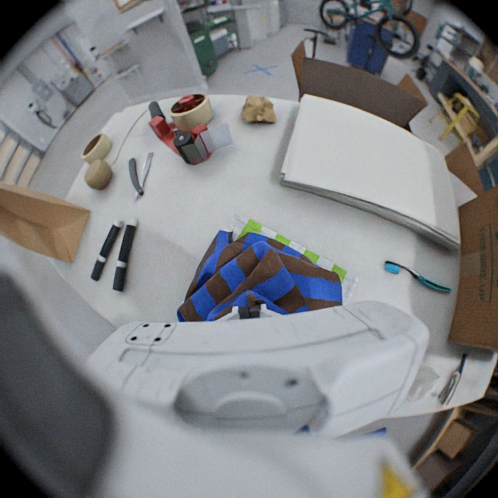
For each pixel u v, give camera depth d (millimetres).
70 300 1090
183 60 970
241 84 1390
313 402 58
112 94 1912
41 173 1798
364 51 1032
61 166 1592
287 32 1955
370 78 292
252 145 302
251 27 1276
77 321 1043
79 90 1880
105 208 312
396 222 247
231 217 276
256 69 1464
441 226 206
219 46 1340
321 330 91
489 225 139
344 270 244
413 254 237
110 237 275
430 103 1242
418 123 1147
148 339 92
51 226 235
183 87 1333
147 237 284
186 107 284
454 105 940
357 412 50
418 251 237
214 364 56
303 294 200
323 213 265
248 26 1228
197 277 220
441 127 1130
